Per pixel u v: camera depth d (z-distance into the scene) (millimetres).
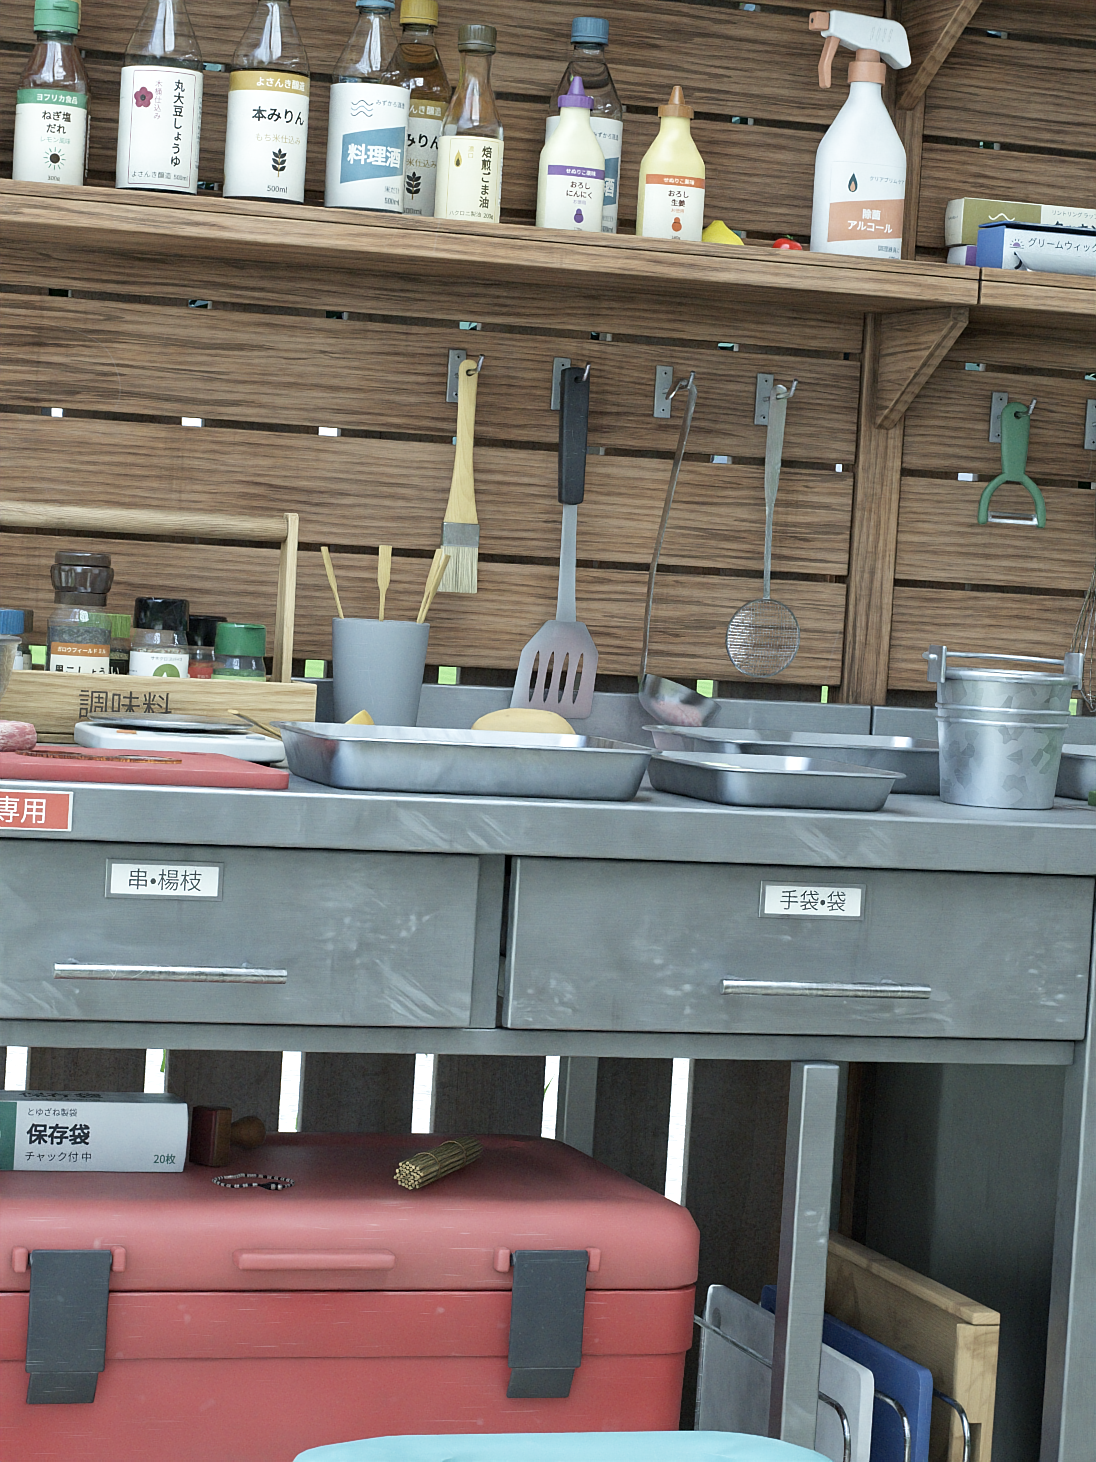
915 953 2879
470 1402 2826
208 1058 3416
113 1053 3388
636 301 3449
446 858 2758
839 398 3516
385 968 2749
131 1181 2865
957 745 3025
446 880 2759
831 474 3519
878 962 2870
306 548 3415
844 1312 3332
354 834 2704
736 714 3476
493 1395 2831
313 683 3350
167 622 3160
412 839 2718
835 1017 2862
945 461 3554
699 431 3475
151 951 2694
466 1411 2825
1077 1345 2942
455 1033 2790
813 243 3398
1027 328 3571
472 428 3362
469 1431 2827
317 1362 2786
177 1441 2758
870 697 3538
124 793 2650
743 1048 2861
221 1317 2757
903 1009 2879
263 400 3346
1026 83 3556
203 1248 2749
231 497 3343
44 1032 2694
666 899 2813
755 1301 3597
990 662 3581
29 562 3290
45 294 3327
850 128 3383
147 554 3322
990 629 3579
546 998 2789
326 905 2732
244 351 3338
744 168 3473
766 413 3492
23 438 3282
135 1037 2715
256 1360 2771
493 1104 3503
